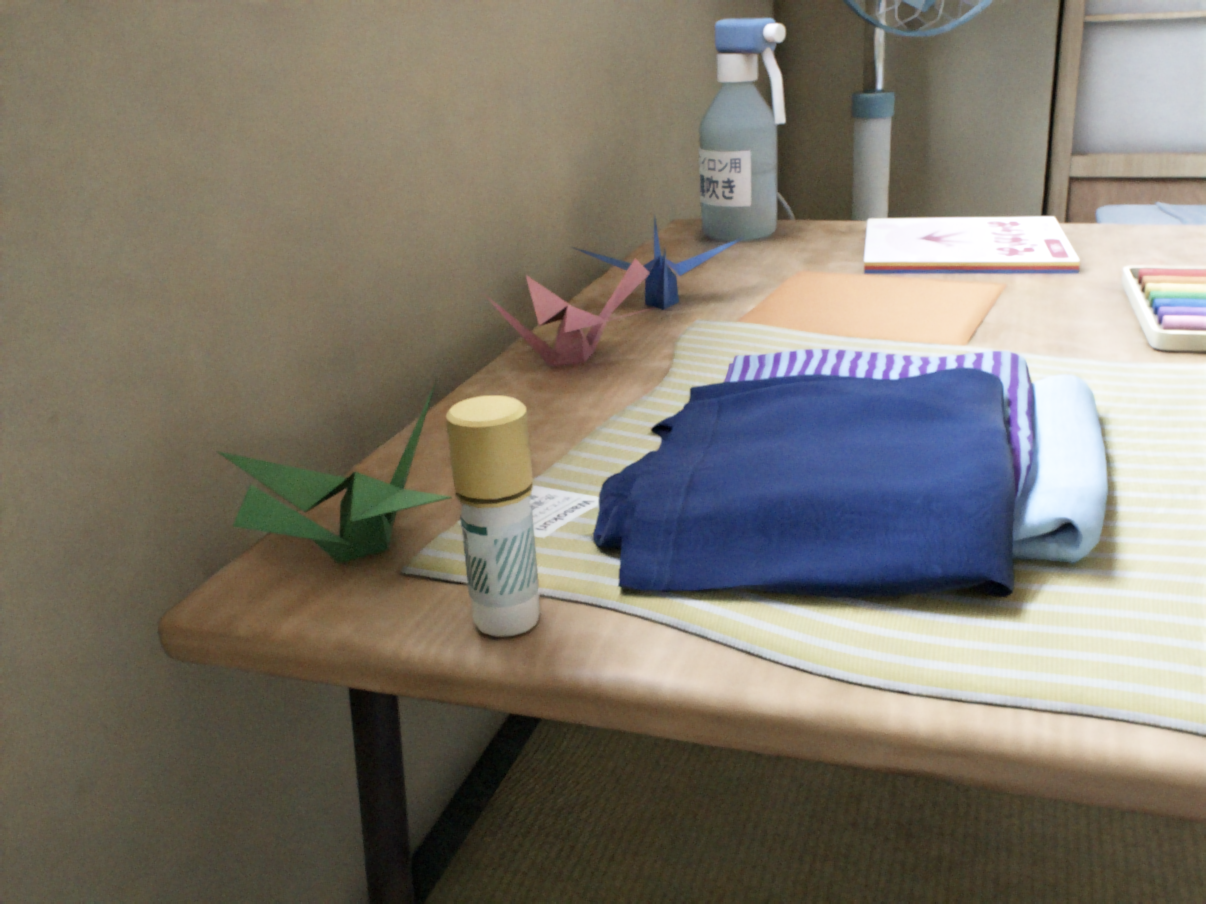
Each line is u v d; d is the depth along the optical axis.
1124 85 1.767
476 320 0.894
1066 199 1.826
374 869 0.583
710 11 1.474
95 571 0.533
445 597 0.488
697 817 0.878
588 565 0.504
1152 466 0.566
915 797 0.885
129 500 0.550
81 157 0.506
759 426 0.591
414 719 0.846
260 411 0.642
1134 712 0.388
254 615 0.483
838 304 0.857
